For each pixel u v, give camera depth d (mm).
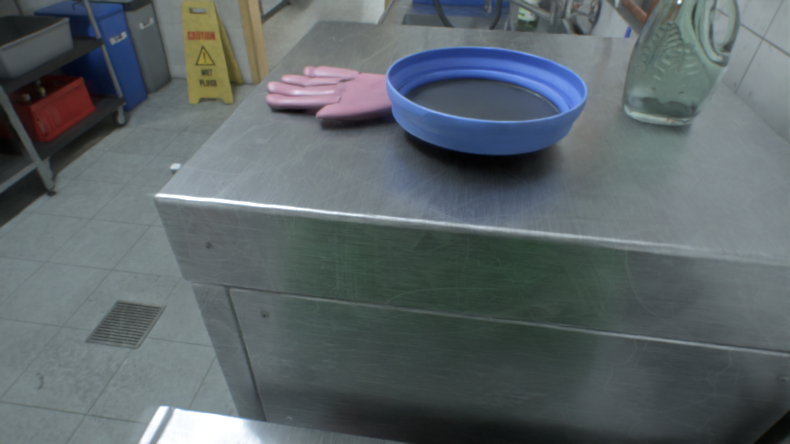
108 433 1381
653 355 388
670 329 366
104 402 1457
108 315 1725
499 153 376
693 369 392
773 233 332
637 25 896
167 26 3276
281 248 370
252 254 379
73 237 2069
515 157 410
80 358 1581
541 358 411
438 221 337
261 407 550
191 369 1554
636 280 339
